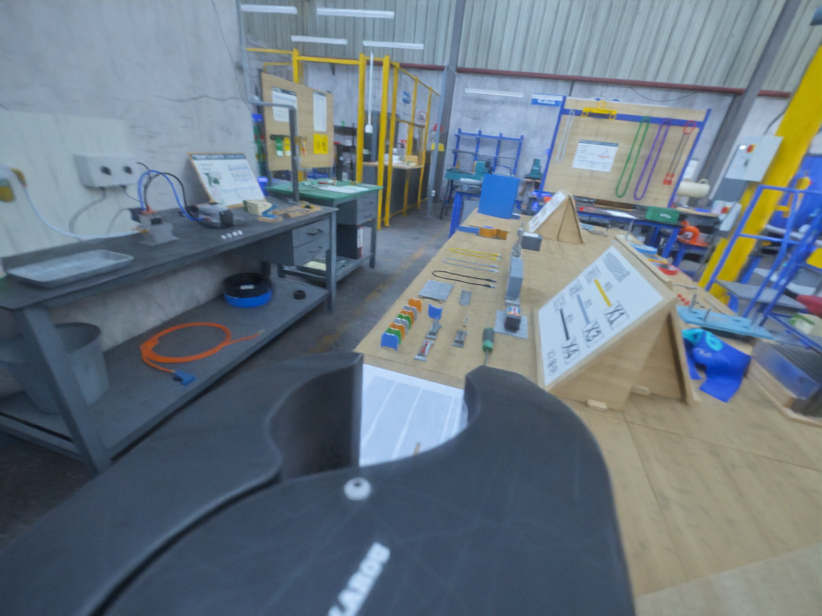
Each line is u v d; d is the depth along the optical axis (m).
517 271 1.269
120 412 1.378
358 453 0.131
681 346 0.762
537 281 1.494
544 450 0.059
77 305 1.598
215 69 2.017
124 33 1.547
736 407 0.828
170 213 1.830
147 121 1.720
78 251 1.240
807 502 0.601
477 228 2.127
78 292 1.029
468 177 6.084
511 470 0.053
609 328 0.732
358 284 3.259
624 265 0.870
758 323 1.119
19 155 1.118
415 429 0.652
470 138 7.934
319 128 3.050
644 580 0.459
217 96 2.068
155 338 1.832
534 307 1.236
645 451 0.667
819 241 3.662
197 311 2.146
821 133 6.334
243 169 2.228
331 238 2.455
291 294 2.506
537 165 7.083
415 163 5.573
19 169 1.097
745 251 3.127
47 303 0.962
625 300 0.754
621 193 4.043
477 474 0.052
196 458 0.051
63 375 1.033
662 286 0.677
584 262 1.859
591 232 2.606
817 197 4.240
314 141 3.015
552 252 1.974
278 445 0.068
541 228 2.259
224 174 2.081
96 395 1.412
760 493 0.608
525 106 7.396
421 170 6.833
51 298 0.940
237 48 2.130
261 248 2.090
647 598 0.345
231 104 2.176
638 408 0.784
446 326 1.035
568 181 4.140
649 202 4.004
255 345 1.901
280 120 2.552
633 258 0.856
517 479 0.051
